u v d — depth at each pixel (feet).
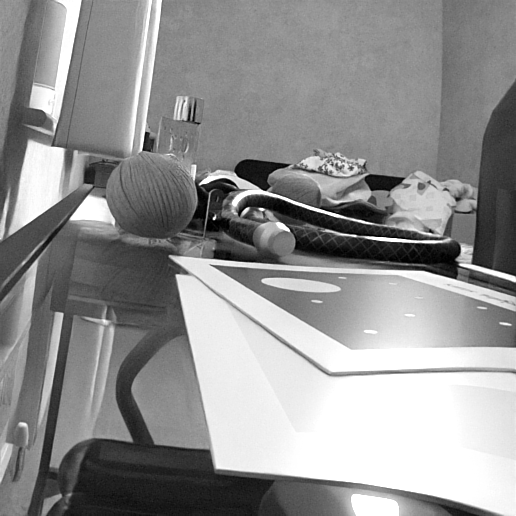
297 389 0.364
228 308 0.616
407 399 0.344
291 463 0.252
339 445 0.273
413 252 1.132
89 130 2.304
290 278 0.838
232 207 1.437
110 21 2.368
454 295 0.747
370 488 0.231
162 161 1.221
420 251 1.133
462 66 9.646
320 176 6.889
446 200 6.409
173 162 1.233
